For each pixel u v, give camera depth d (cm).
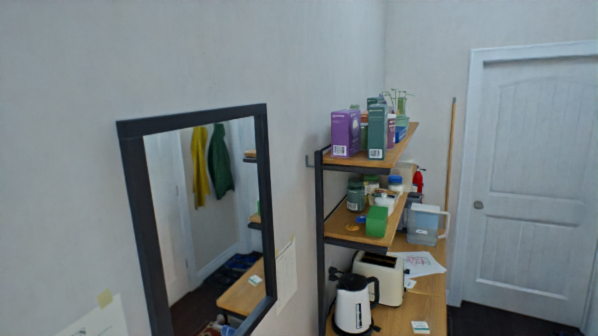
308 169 112.7
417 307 137.7
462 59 219.0
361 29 169.7
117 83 44.8
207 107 62.5
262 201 82.5
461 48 217.8
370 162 101.8
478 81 216.6
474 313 250.2
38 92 36.2
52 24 37.1
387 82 244.9
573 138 208.6
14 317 35.6
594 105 200.3
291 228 102.6
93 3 41.1
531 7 196.4
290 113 96.6
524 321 240.4
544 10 194.1
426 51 227.9
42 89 36.5
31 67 35.5
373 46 200.0
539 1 194.2
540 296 238.0
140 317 50.9
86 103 41.1
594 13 184.7
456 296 256.8
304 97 105.6
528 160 222.4
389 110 190.3
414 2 224.2
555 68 204.2
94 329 43.9
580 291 225.9
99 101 42.6
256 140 77.8
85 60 40.7
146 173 47.5
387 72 243.2
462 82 222.1
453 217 245.3
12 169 34.5
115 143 45.1
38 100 36.2
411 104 240.6
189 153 57.2
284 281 99.9
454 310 254.3
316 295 129.4
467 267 257.0
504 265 244.8
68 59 38.8
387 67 242.3
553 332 225.9
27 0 34.8
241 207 73.7
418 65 232.3
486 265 250.6
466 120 224.8
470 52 214.5
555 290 233.2
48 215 37.9
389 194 138.2
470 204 242.2
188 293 59.3
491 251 246.7
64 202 39.4
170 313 55.5
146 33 48.6
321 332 123.2
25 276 36.2
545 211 224.3
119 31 44.6
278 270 95.6
